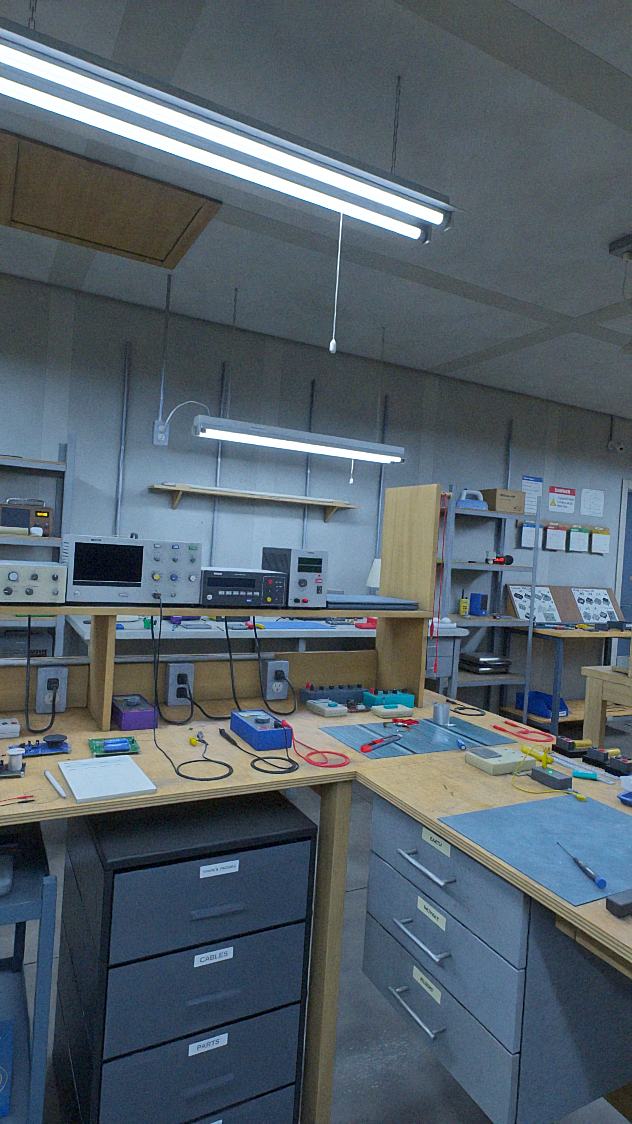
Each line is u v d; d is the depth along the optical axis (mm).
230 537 3859
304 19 1566
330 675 2094
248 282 3160
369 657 2163
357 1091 1577
